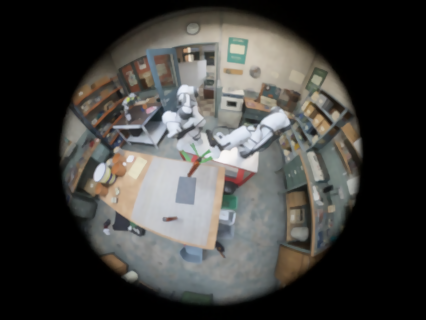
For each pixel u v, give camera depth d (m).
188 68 2.335
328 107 0.730
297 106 1.662
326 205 0.636
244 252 1.043
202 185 0.952
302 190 1.337
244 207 1.498
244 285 0.635
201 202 0.857
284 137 1.996
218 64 1.517
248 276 0.748
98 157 1.394
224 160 1.092
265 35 0.725
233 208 1.270
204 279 0.759
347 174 0.477
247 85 1.830
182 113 0.520
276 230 1.196
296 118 1.512
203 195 0.895
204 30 0.854
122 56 1.048
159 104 1.874
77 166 0.927
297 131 1.615
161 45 1.086
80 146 1.040
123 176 0.969
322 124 0.845
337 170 0.667
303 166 1.023
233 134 0.504
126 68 1.646
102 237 0.840
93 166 1.487
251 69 1.468
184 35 0.942
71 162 0.791
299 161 1.147
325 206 0.633
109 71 1.153
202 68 2.760
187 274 0.805
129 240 1.011
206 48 3.070
